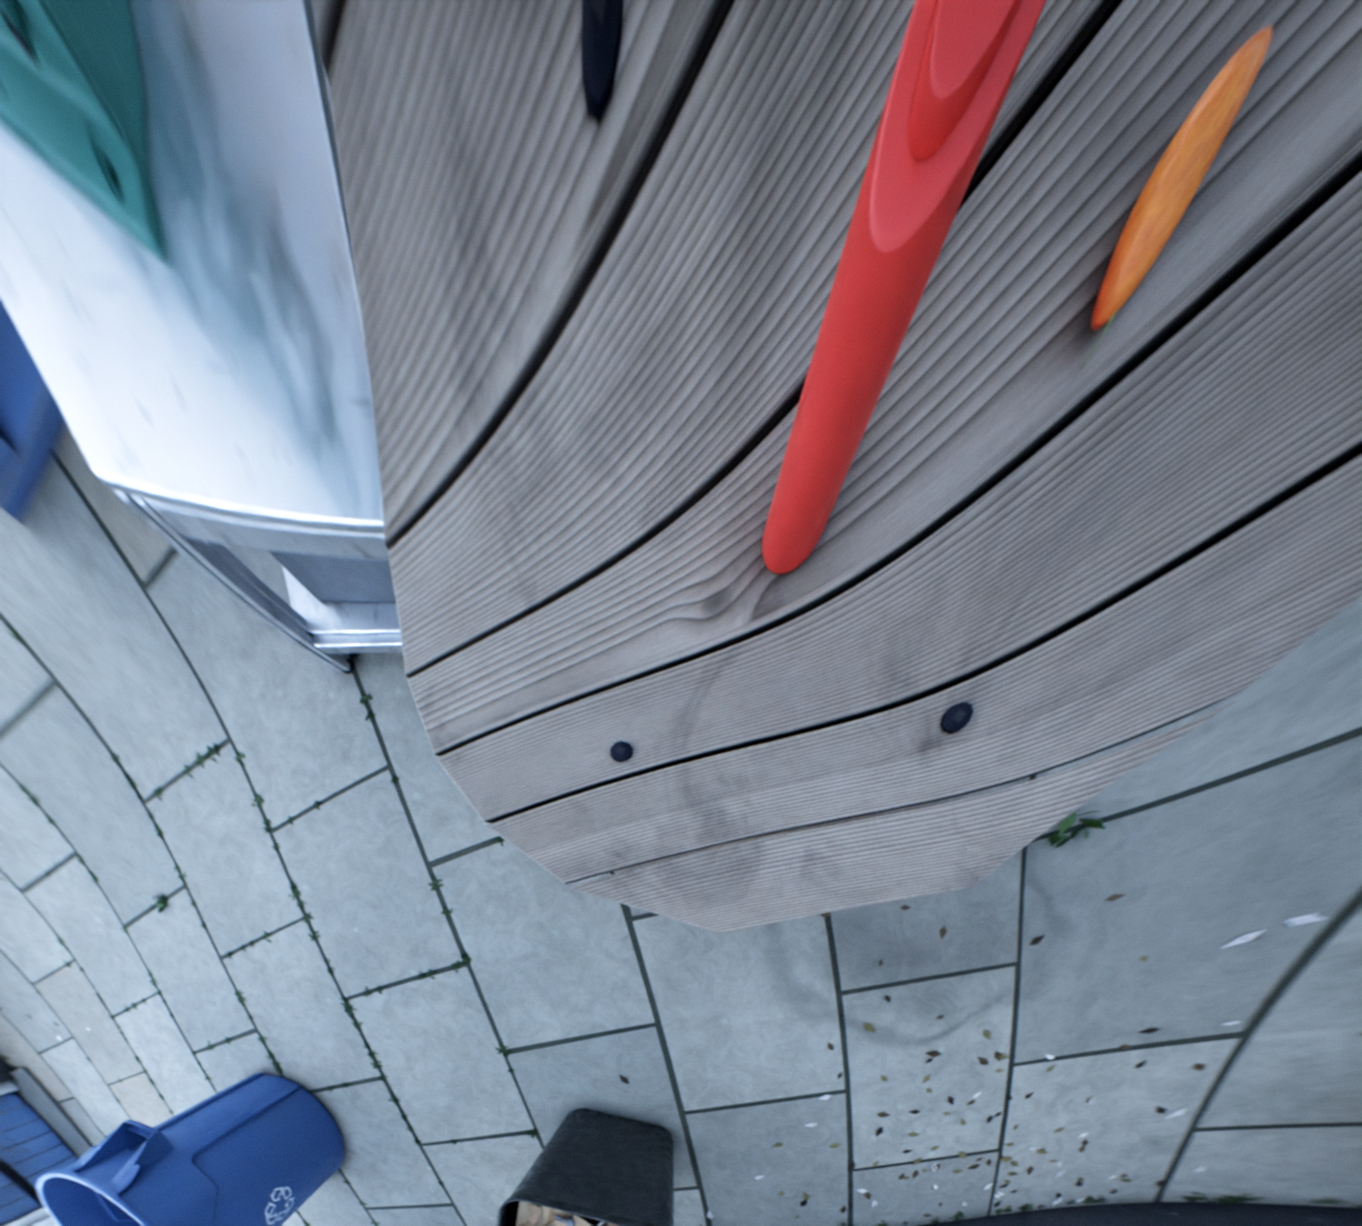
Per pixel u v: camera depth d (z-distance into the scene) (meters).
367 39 0.375
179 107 0.489
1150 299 0.341
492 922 1.218
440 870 1.176
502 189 0.373
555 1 0.354
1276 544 0.364
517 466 0.408
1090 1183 1.167
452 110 0.371
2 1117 2.225
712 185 0.353
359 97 0.381
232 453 0.553
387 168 0.384
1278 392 0.347
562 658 0.471
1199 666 0.386
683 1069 1.306
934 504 0.370
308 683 0.987
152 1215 1.025
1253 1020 0.910
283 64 0.466
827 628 0.409
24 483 0.952
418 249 0.389
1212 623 0.377
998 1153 1.198
